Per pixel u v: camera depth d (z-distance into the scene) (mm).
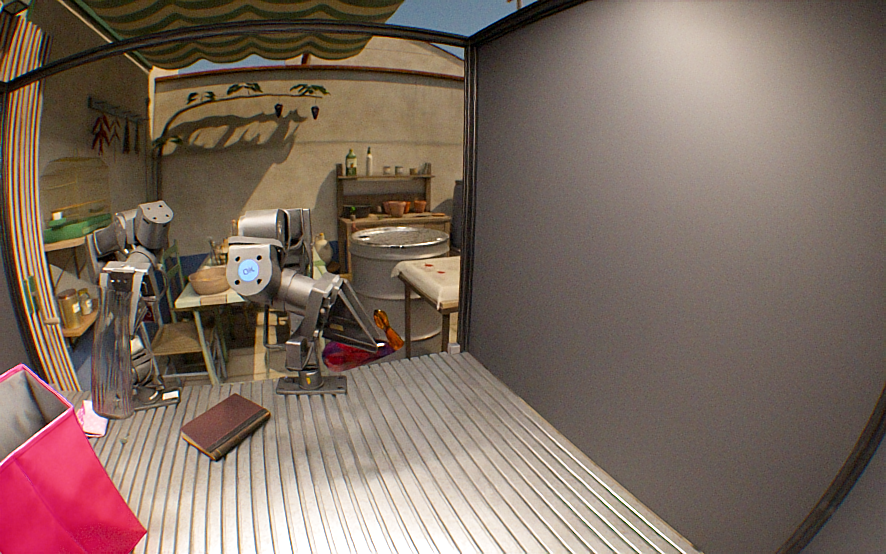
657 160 458
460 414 809
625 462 541
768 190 295
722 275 377
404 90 3253
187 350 1589
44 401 325
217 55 2113
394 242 2192
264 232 473
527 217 787
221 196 2843
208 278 1655
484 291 994
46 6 517
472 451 684
